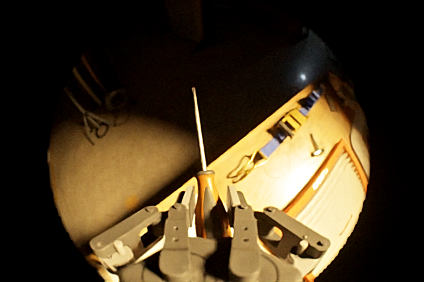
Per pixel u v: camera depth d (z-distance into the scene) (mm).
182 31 1999
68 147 1449
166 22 2173
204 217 125
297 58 1843
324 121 394
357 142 347
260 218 99
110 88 1375
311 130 384
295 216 288
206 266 58
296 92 1567
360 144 342
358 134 357
